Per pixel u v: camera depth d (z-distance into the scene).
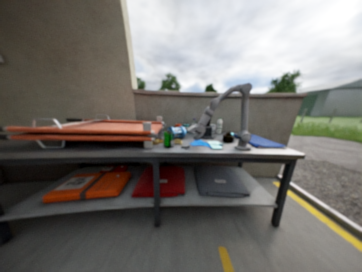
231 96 1.408
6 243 0.964
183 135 1.128
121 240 0.922
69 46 1.233
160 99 1.395
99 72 1.297
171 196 1.040
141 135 0.875
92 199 1.010
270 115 1.515
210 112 0.858
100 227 1.014
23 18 1.180
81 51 1.245
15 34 1.207
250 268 0.807
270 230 1.037
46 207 0.957
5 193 1.425
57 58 1.257
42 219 1.109
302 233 1.046
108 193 1.030
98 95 1.356
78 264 0.816
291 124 1.562
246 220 1.100
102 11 1.173
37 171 1.568
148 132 0.817
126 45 1.242
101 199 1.008
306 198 1.405
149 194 1.036
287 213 1.211
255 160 0.884
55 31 1.203
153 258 0.824
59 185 1.185
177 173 1.327
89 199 1.011
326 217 1.219
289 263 0.855
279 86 25.710
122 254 0.847
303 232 1.055
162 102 1.405
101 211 1.151
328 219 1.200
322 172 2.986
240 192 1.076
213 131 1.431
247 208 1.223
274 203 1.030
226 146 0.964
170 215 1.107
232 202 1.005
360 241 1.055
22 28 1.197
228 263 0.817
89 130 0.796
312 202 1.354
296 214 1.211
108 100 1.374
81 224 1.045
